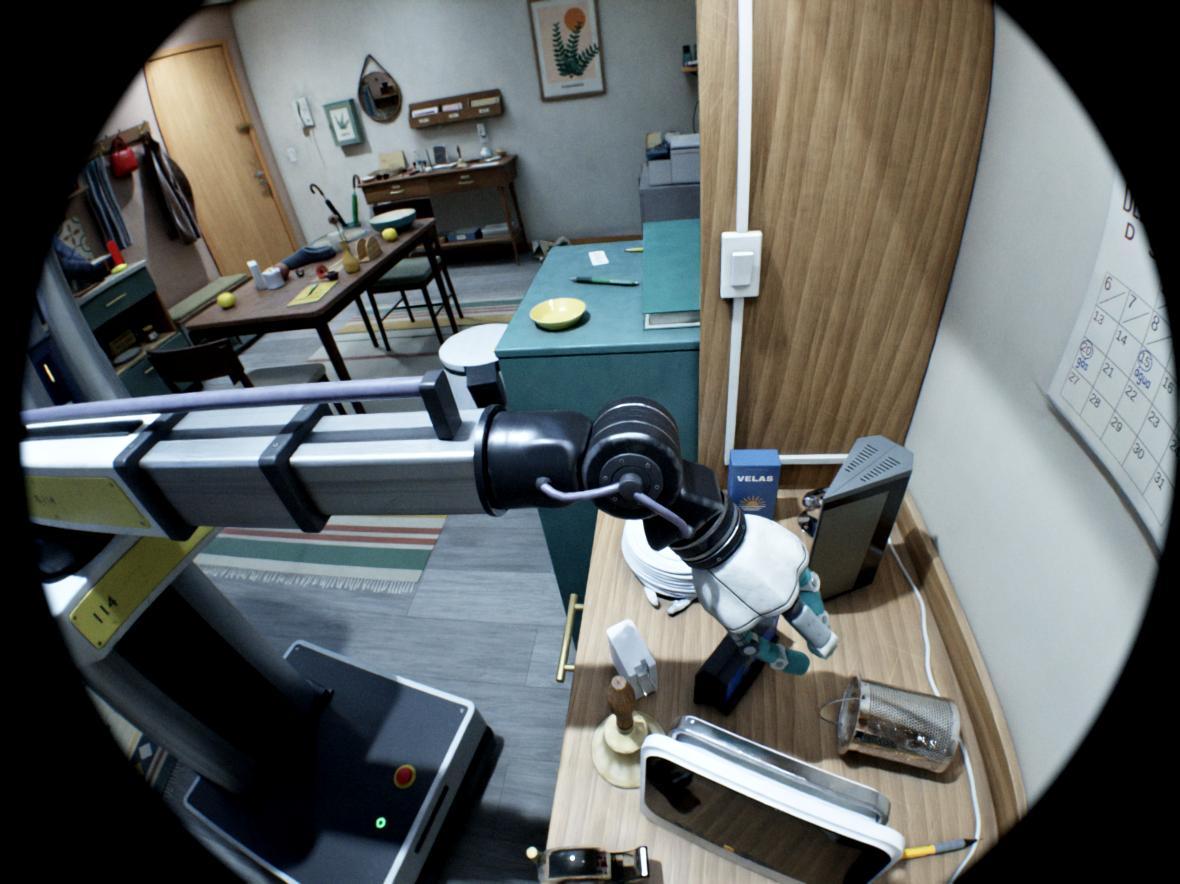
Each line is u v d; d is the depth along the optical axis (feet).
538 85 11.918
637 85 11.697
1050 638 1.258
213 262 11.647
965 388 1.774
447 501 1.185
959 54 1.371
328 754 3.308
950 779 1.442
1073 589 1.180
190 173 10.746
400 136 12.961
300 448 1.188
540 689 4.414
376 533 6.161
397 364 9.733
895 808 1.412
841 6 1.355
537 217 13.984
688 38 10.938
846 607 2.018
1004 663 1.478
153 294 8.790
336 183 13.897
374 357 10.106
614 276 3.014
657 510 1.052
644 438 1.037
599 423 1.161
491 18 11.061
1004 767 1.323
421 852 2.944
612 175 13.083
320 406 1.288
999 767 1.352
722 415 2.345
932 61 1.402
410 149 13.155
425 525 6.185
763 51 1.468
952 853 1.252
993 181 1.496
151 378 8.688
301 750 3.335
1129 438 0.965
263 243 13.318
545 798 3.683
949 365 1.887
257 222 13.053
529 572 5.466
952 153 1.561
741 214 1.764
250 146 12.581
